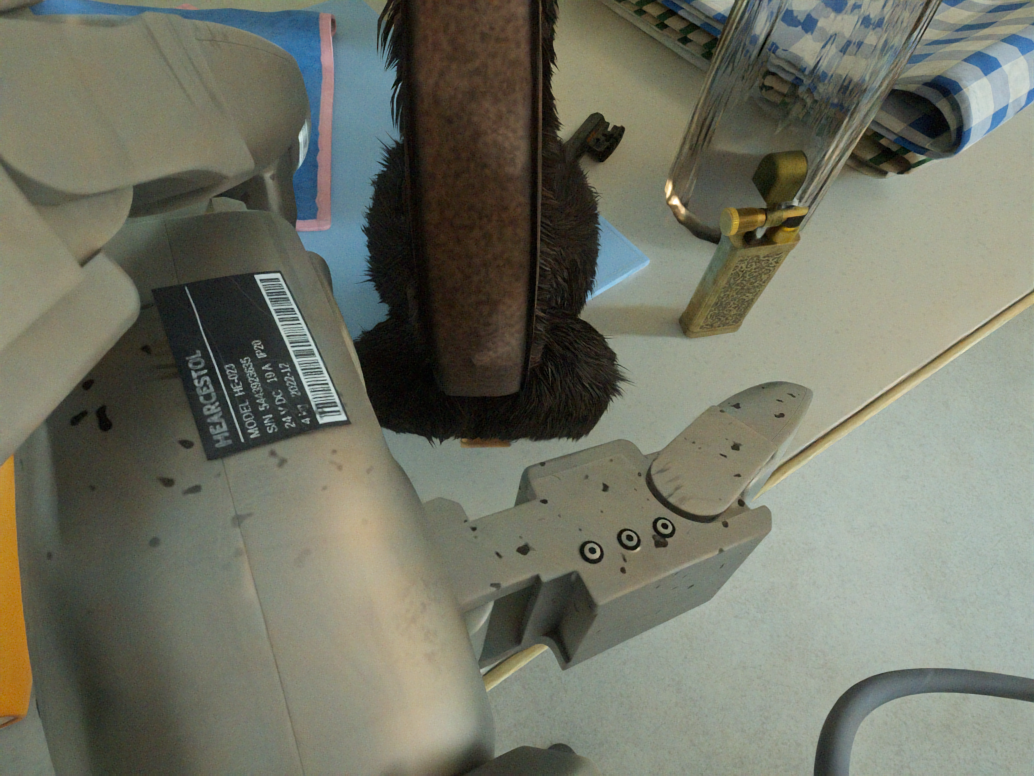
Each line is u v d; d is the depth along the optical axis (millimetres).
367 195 296
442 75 94
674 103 354
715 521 89
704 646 1006
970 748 942
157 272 63
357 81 347
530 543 77
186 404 53
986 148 339
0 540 173
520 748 54
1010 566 1100
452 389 148
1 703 157
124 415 51
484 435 164
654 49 385
